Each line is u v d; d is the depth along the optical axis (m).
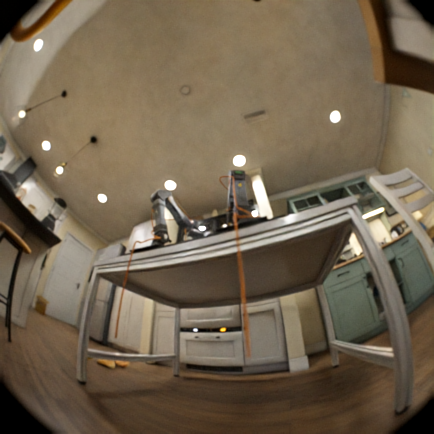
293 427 0.142
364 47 0.793
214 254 0.521
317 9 0.588
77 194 2.561
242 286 0.352
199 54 1.238
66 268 2.394
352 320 0.954
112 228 3.447
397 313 0.180
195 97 1.646
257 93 1.628
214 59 1.298
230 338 1.185
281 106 1.741
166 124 1.873
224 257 0.532
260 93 1.626
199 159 2.316
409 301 0.704
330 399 0.234
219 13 0.829
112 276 0.796
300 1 0.557
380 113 1.520
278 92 1.602
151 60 1.207
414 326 0.347
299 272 0.834
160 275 0.761
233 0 0.679
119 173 2.354
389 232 1.543
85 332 0.462
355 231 0.401
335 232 0.544
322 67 1.251
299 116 1.826
